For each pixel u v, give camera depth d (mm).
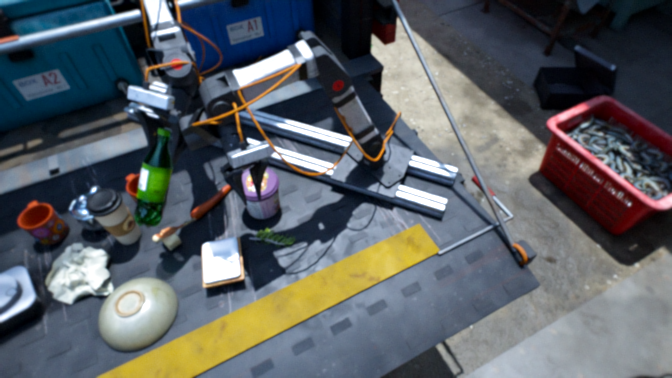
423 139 2407
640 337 1701
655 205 1709
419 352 993
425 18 3209
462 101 2608
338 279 1056
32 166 1314
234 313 1005
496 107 2569
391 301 1034
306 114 1451
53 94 1400
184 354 947
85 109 1478
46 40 1210
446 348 1679
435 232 1146
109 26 1261
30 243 1142
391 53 2934
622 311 1767
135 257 1110
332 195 1230
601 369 1627
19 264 1103
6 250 1129
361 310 1016
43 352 963
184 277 1072
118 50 1401
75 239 1146
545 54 2891
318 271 1070
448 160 2304
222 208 1206
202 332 977
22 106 1380
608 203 1931
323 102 1487
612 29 3071
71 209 1112
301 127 1352
